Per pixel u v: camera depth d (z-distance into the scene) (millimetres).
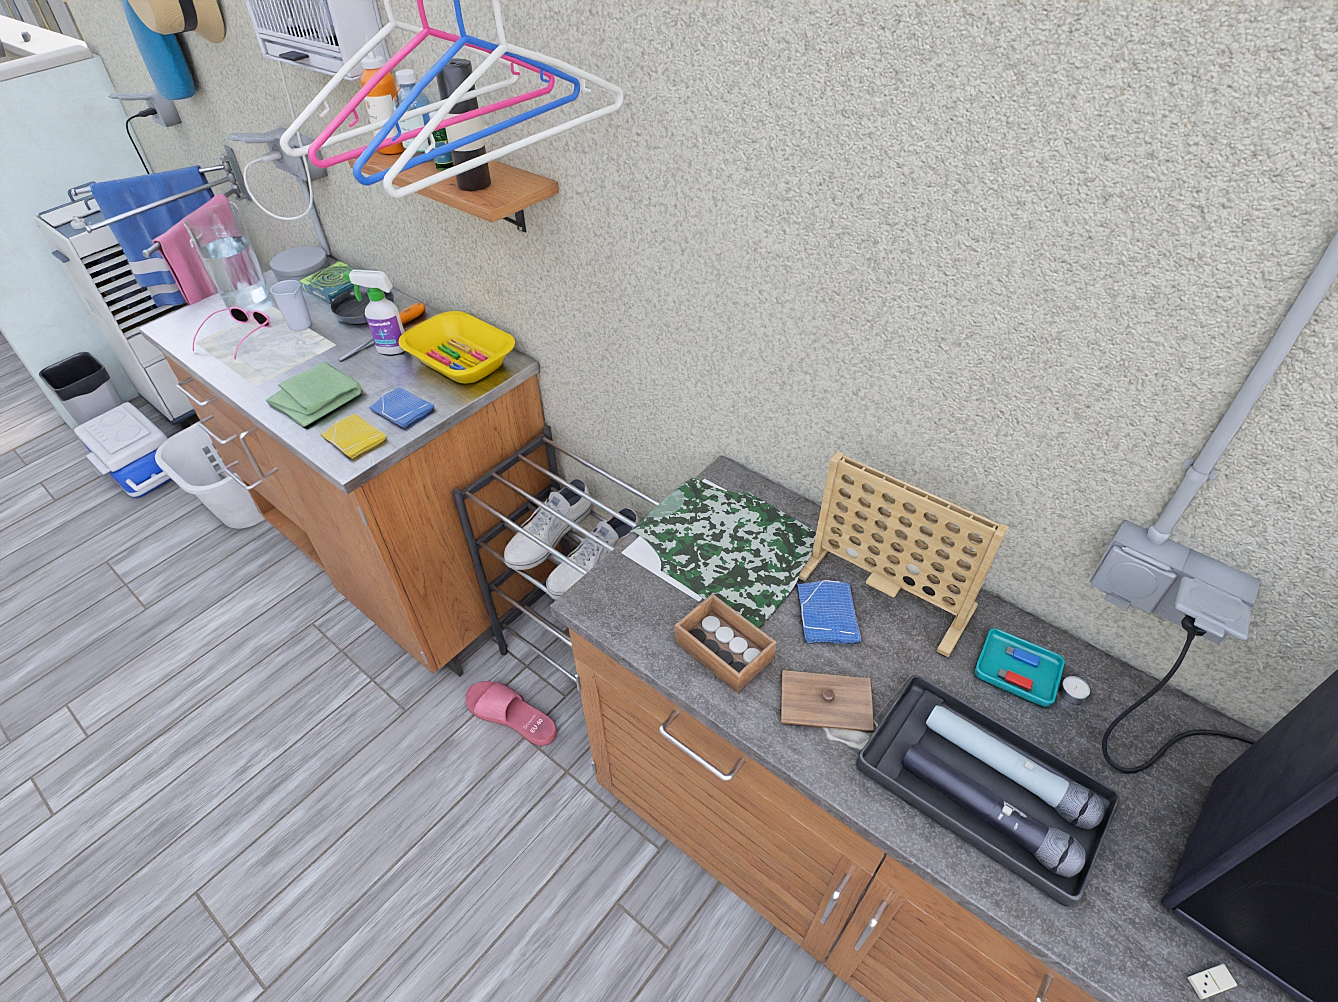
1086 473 994
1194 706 1060
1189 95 696
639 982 1508
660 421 1538
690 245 1217
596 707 1402
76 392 2571
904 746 1010
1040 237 863
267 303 1899
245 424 1731
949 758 1008
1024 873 886
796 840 1169
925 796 971
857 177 967
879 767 989
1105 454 961
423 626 1812
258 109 1882
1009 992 1004
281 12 1415
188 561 2332
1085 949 840
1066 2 717
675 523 1327
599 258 1376
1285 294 736
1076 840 886
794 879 1270
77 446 2742
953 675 1105
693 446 1515
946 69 824
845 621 1158
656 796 1489
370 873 1664
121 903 1610
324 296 1883
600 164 1242
